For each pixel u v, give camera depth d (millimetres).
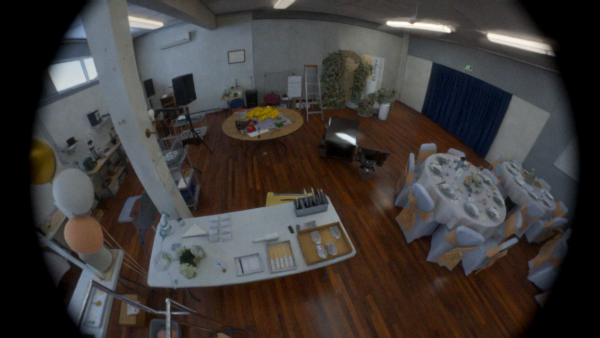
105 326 579
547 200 1634
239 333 1309
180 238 1377
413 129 5151
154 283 990
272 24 4614
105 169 2691
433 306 1440
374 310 1537
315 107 6000
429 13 2330
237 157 3658
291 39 5101
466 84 4078
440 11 1983
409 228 2109
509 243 1144
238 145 4022
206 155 3703
